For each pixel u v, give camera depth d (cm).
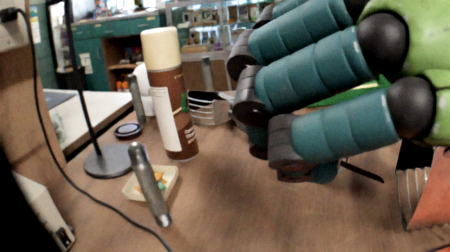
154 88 37.3
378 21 7.8
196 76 251.0
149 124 52.1
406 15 7.9
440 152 19.0
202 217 27.1
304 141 7.5
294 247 23.1
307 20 9.8
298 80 8.5
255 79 9.4
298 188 33.2
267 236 24.7
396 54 7.6
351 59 7.9
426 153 29.9
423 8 8.0
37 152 26.4
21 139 23.6
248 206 29.7
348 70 8.0
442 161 19.1
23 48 27.4
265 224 26.6
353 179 34.1
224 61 249.6
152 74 37.0
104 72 238.3
